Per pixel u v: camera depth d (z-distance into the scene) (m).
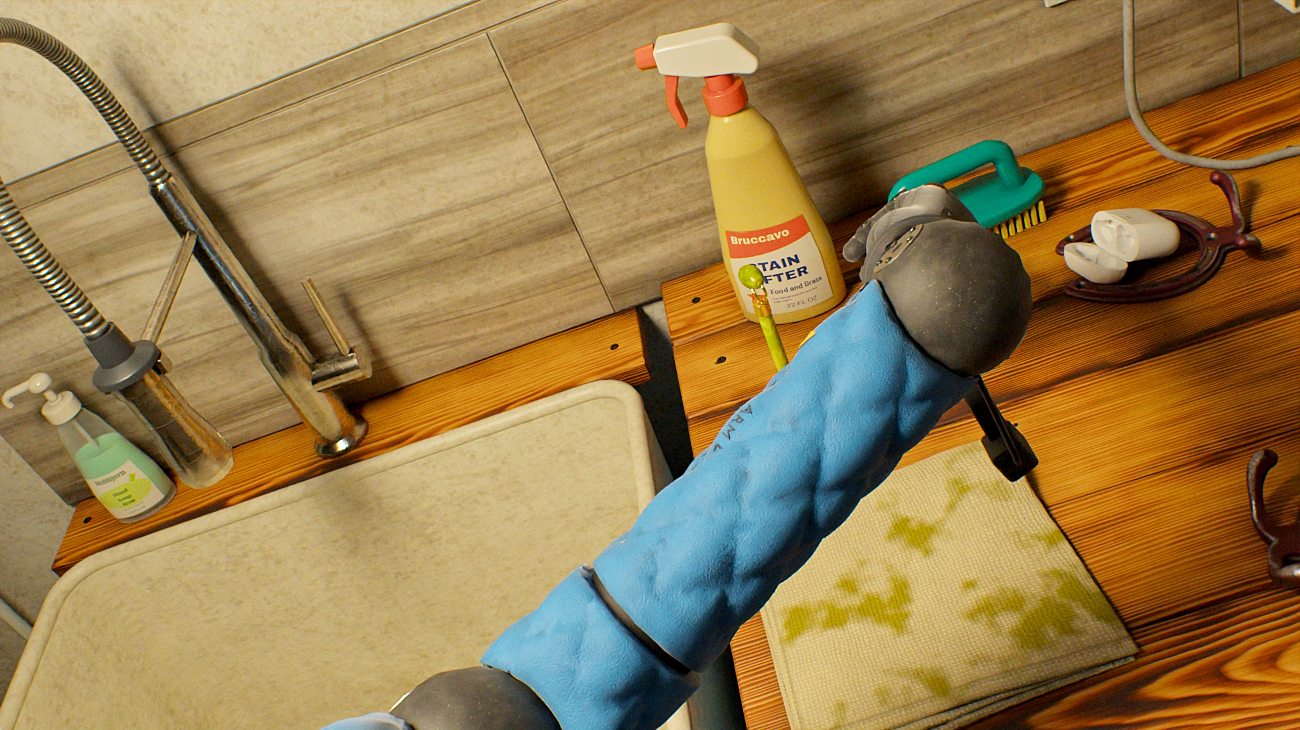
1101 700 0.645
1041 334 0.877
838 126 1.025
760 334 0.991
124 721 1.110
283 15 0.925
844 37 0.975
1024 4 0.975
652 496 0.914
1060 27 0.991
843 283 0.981
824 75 0.994
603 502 1.121
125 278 1.040
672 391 1.200
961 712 0.662
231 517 1.087
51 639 1.057
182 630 1.166
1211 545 0.694
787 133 1.024
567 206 1.046
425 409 1.109
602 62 0.966
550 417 1.055
